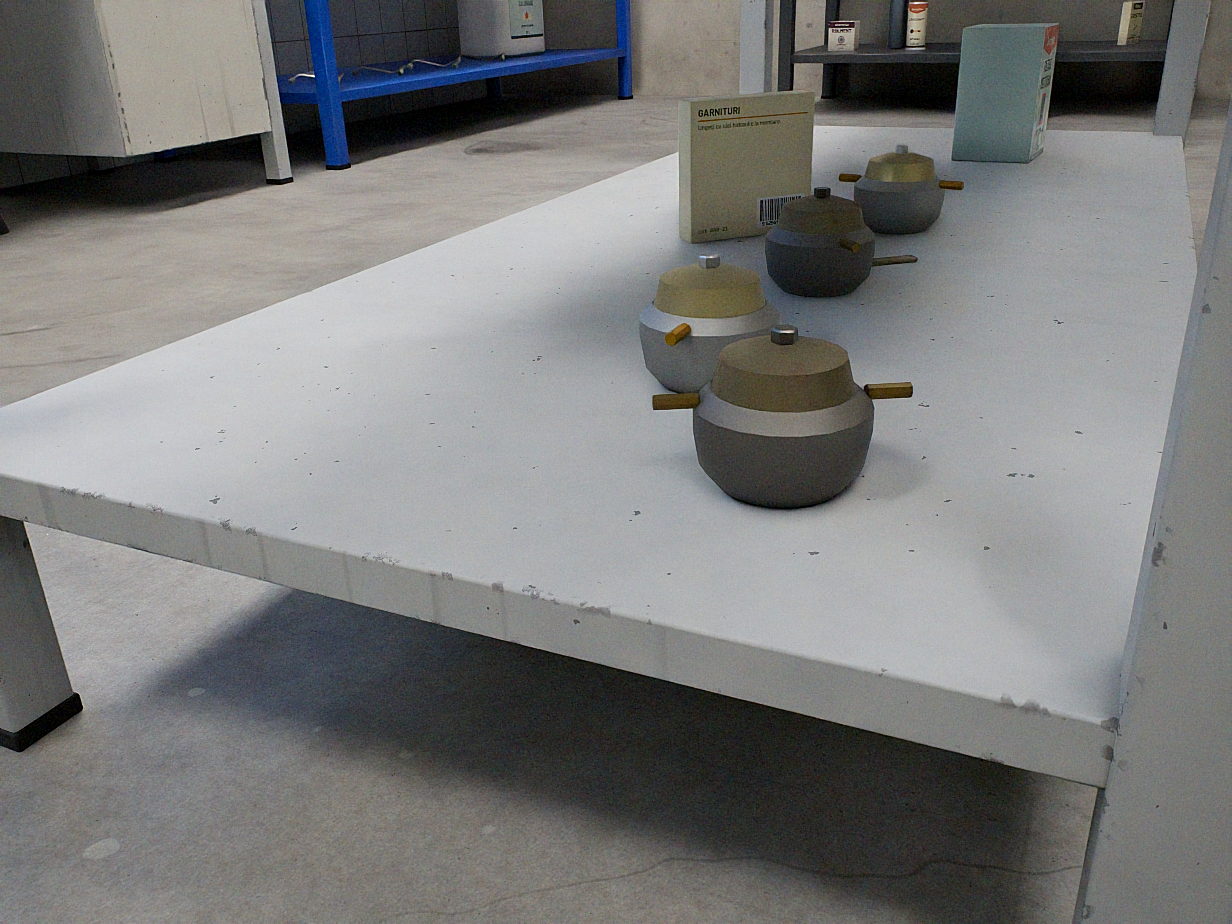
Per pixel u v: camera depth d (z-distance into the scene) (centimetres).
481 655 74.5
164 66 231.4
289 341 76.8
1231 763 33.1
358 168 290.5
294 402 65.1
